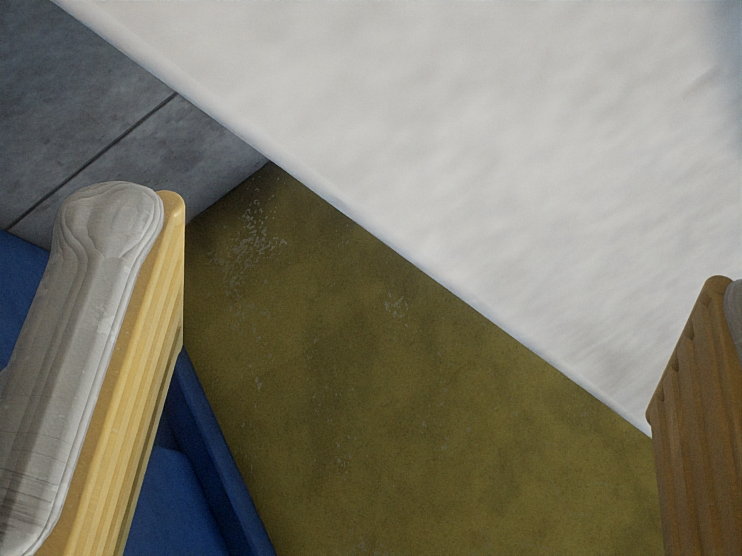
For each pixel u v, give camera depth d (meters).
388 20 0.223
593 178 0.313
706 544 0.121
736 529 0.113
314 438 1.638
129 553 1.407
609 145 0.302
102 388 0.113
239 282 1.754
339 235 1.705
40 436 0.107
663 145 0.316
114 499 0.115
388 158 0.261
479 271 0.327
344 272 1.686
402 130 0.255
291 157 0.245
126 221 0.126
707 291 0.132
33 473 0.104
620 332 0.418
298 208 1.745
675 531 0.133
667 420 0.140
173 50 0.203
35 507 0.102
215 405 1.717
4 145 1.500
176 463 1.653
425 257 0.307
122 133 1.594
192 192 1.767
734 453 0.119
